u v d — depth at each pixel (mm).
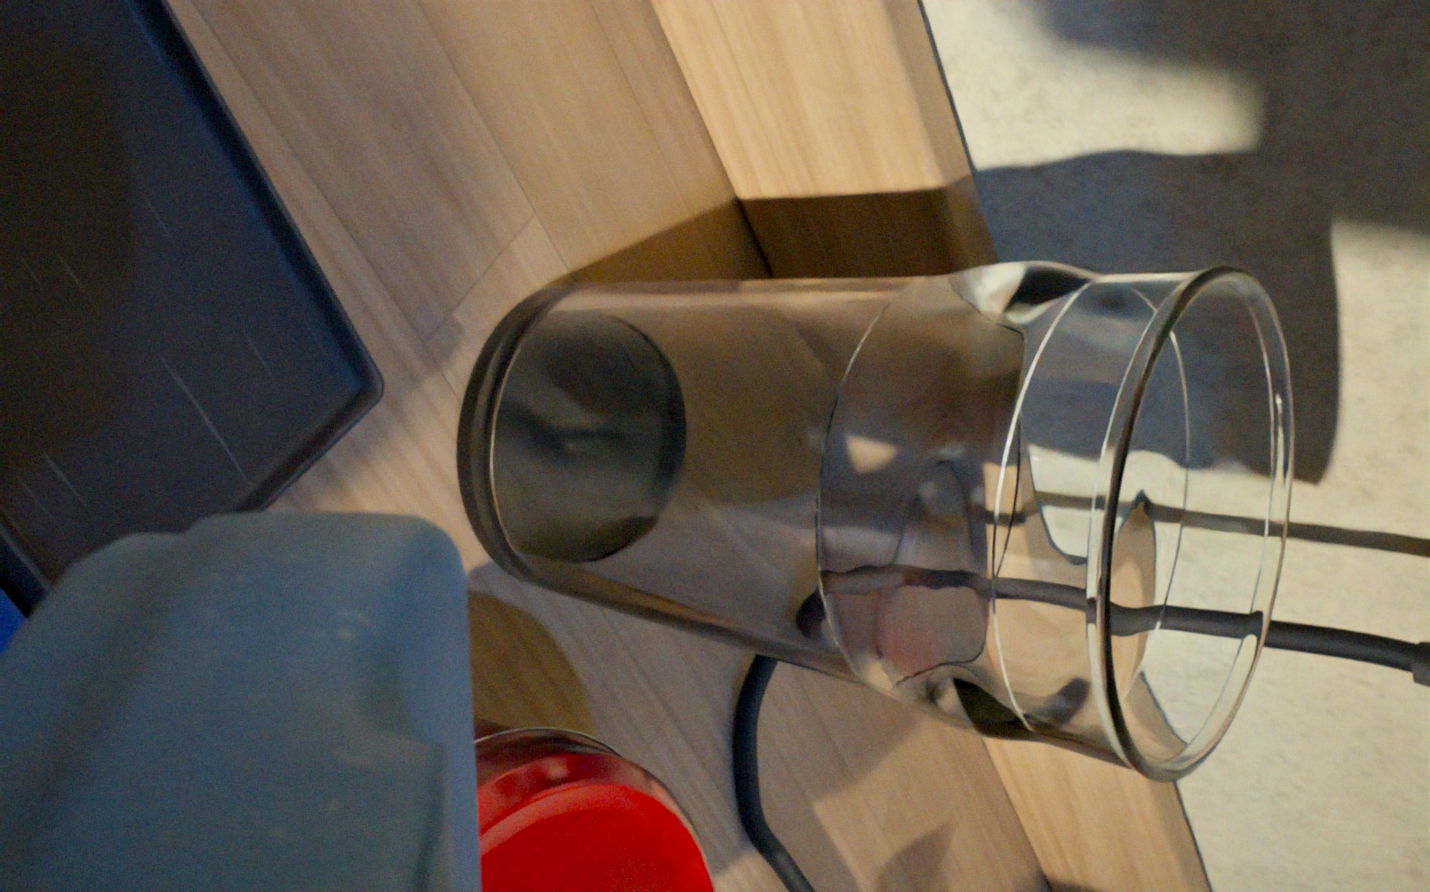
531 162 321
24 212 233
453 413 311
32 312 235
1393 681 421
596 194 338
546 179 325
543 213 325
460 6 301
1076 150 338
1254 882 542
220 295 261
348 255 285
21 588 232
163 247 251
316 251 279
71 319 240
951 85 342
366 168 286
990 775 537
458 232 307
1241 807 509
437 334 305
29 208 233
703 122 366
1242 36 298
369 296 290
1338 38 289
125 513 251
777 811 427
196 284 257
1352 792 470
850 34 321
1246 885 546
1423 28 280
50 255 237
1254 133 312
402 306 297
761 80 344
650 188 353
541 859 244
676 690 383
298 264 270
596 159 337
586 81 332
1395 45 284
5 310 232
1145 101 319
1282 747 471
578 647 350
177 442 257
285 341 272
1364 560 390
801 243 378
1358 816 478
